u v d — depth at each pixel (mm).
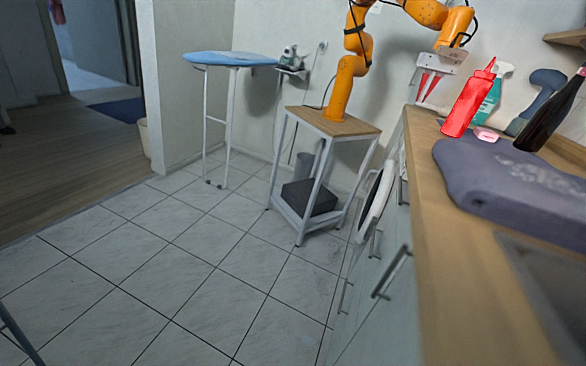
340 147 1971
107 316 956
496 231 370
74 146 1882
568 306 352
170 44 1438
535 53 1029
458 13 779
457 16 783
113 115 2471
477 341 212
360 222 1362
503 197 371
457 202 407
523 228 383
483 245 336
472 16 780
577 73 756
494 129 1156
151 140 1690
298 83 1885
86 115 2361
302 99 1925
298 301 1174
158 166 1779
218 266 1247
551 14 967
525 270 305
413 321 361
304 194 1519
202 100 1876
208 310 1053
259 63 1480
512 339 221
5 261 1053
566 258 347
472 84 753
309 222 1456
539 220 367
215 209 1605
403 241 553
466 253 313
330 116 1274
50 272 1053
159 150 1702
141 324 957
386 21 1516
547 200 374
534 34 1007
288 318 1095
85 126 2177
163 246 1281
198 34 1603
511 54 1058
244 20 1841
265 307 1116
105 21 3075
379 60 1617
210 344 947
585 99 966
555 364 209
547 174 496
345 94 1208
